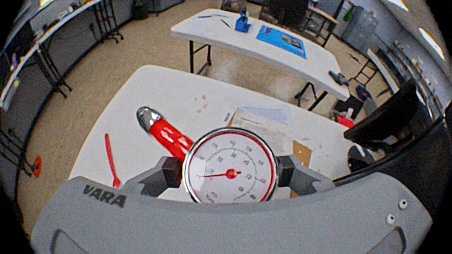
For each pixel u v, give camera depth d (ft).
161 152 1.201
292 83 5.187
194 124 1.399
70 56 3.842
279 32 3.054
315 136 1.520
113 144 1.145
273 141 1.397
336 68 2.677
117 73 4.342
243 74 4.995
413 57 4.568
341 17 10.548
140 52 5.127
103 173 0.975
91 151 1.046
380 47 10.113
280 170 0.279
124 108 1.376
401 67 7.484
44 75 2.506
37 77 2.070
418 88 0.321
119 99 1.427
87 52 4.865
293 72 2.316
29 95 1.764
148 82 1.616
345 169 1.320
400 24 5.088
